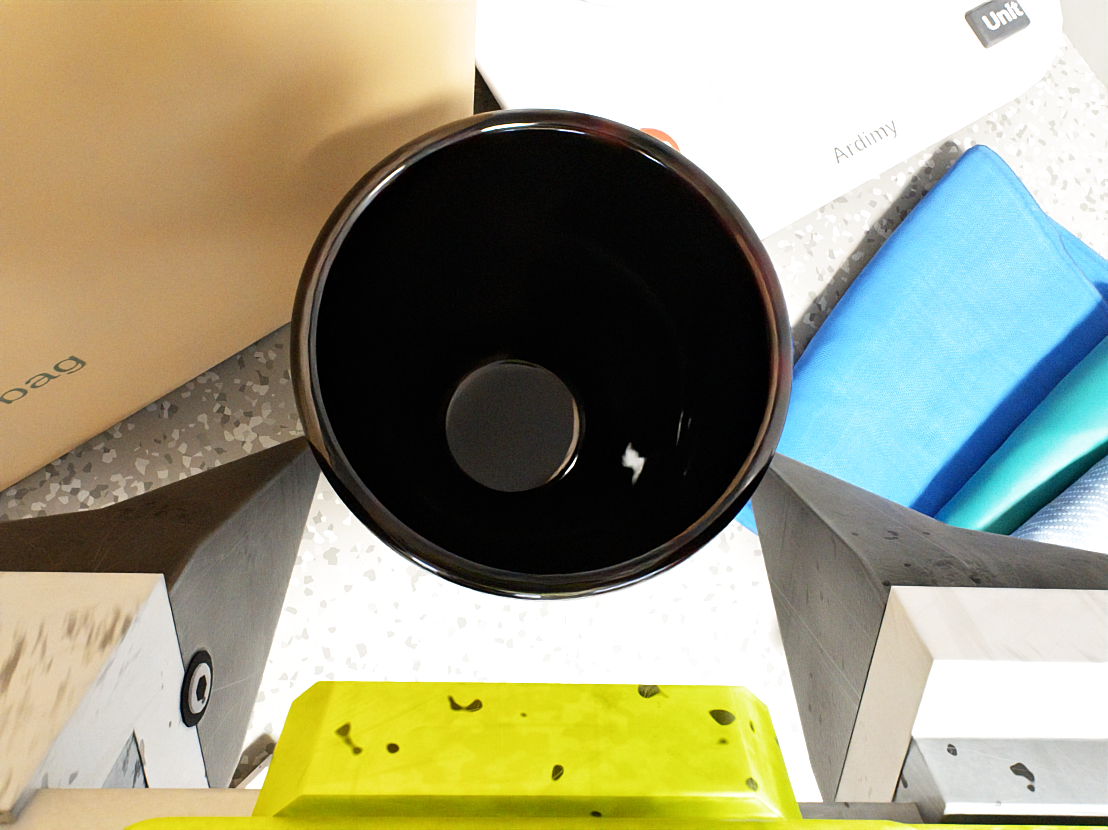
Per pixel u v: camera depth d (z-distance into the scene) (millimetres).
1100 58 314
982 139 272
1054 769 82
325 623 219
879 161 236
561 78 227
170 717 90
